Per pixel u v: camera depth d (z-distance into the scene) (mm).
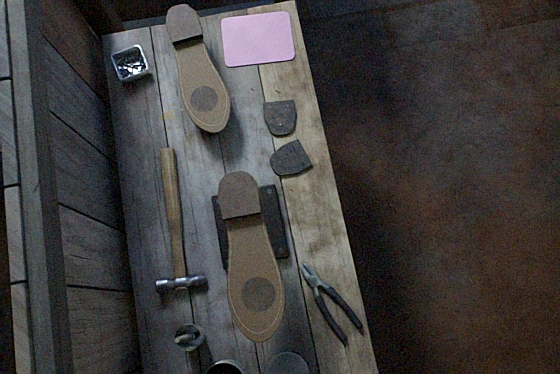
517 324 1619
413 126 1778
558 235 1680
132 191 1115
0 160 1358
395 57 1840
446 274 1660
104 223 1080
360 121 1788
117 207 1182
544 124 1768
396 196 1723
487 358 1598
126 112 1158
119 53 1163
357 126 1784
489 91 1801
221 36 1195
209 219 1097
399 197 1722
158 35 1201
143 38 1199
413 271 1665
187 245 1086
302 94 1157
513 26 1856
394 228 1699
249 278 877
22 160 747
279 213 1078
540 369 1587
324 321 1042
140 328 1049
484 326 1620
